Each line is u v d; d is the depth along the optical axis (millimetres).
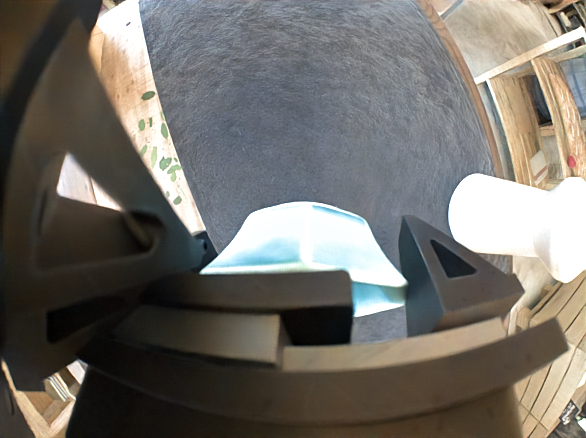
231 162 178
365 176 184
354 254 69
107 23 151
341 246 70
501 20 949
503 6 921
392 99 176
